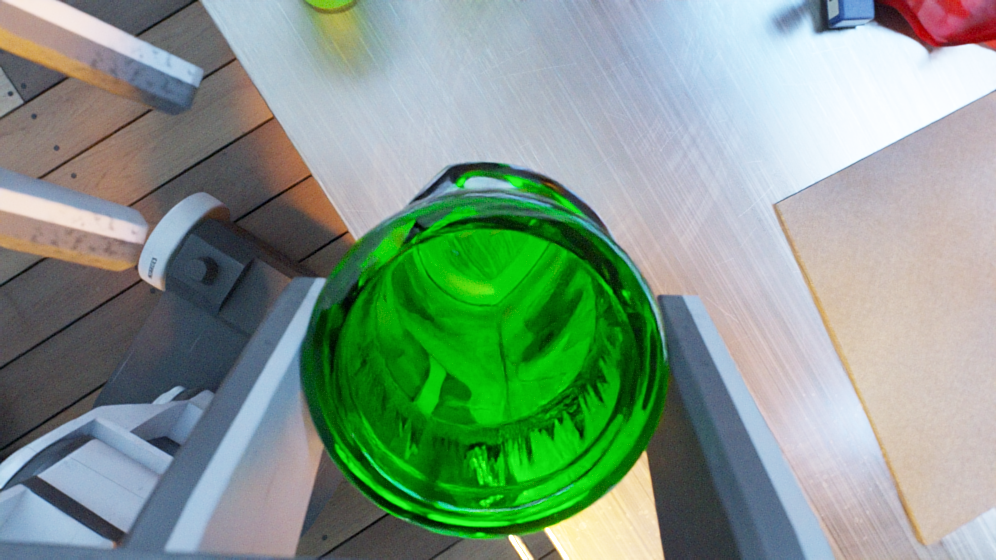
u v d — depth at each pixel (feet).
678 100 1.322
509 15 1.278
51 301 3.936
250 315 3.451
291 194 4.047
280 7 1.233
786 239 1.362
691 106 1.325
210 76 3.959
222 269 3.358
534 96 1.292
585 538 1.353
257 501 0.245
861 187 1.360
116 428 2.262
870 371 1.385
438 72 1.270
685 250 1.340
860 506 1.413
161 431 2.728
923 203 1.376
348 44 1.250
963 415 1.413
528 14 1.282
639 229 1.328
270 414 0.256
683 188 1.333
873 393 1.388
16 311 3.918
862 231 1.365
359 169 1.265
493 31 1.276
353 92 1.256
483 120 1.284
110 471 1.978
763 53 1.335
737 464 0.234
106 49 0.295
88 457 1.974
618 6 1.299
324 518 4.177
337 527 4.189
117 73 0.301
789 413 1.384
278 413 0.266
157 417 2.531
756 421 0.256
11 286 3.908
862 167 1.358
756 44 1.332
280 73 1.240
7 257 3.895
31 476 1.755
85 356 3.974
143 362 3.477
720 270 1.351
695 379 0.280
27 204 0.292
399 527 4.230
